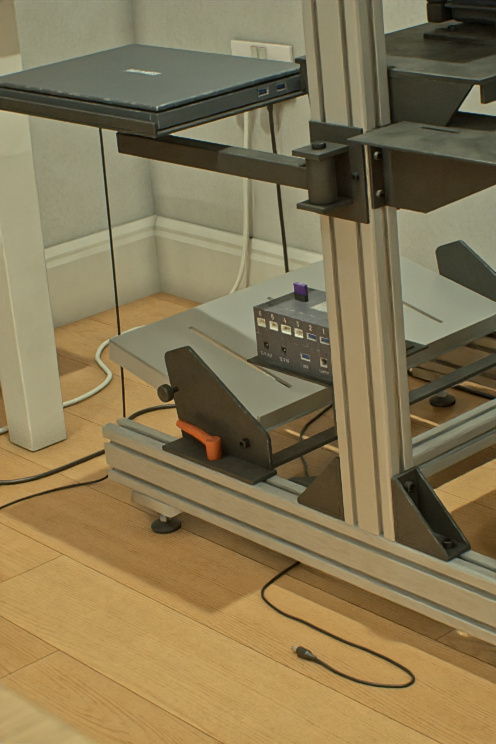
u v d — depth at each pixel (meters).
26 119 2.379
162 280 3.185
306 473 2.358
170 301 3.139
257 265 2.955
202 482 2.112
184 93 1.806
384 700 1.802
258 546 2.169
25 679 1.908
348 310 1.798
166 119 1.770
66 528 2.268
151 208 3.165
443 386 2.234
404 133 1.657
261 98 1.851
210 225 3.052
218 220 3.030
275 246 2.918
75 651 1.957
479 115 1.698
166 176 3.108
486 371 2.445
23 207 2.409
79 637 1.987
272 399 2.129
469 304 2.376
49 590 2.105
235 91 1.829
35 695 1.874
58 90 1.888
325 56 1.704
